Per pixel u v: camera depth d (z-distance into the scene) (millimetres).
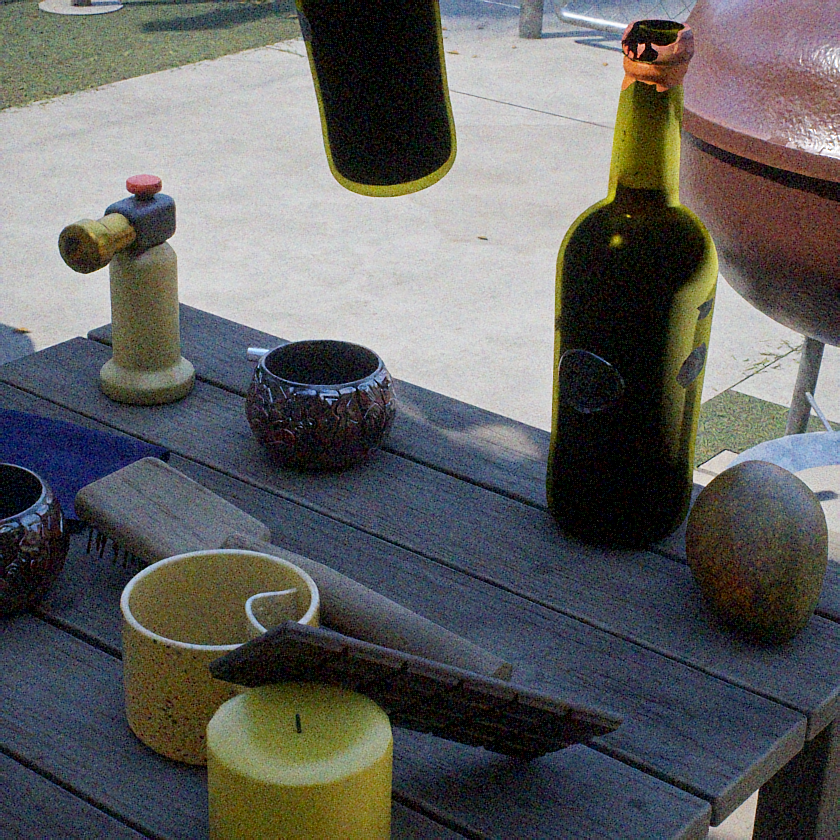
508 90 4185
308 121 3902
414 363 2746
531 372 2730
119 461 1063
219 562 853
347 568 971
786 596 897
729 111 1398
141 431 1116
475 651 850
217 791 696
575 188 3543
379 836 709
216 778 694
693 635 923
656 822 784
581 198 3488
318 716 716
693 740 839
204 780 801
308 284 3029
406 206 3411
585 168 3662
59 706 849
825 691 881
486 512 1036
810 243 1382
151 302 1127
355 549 990
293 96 4078
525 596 957
